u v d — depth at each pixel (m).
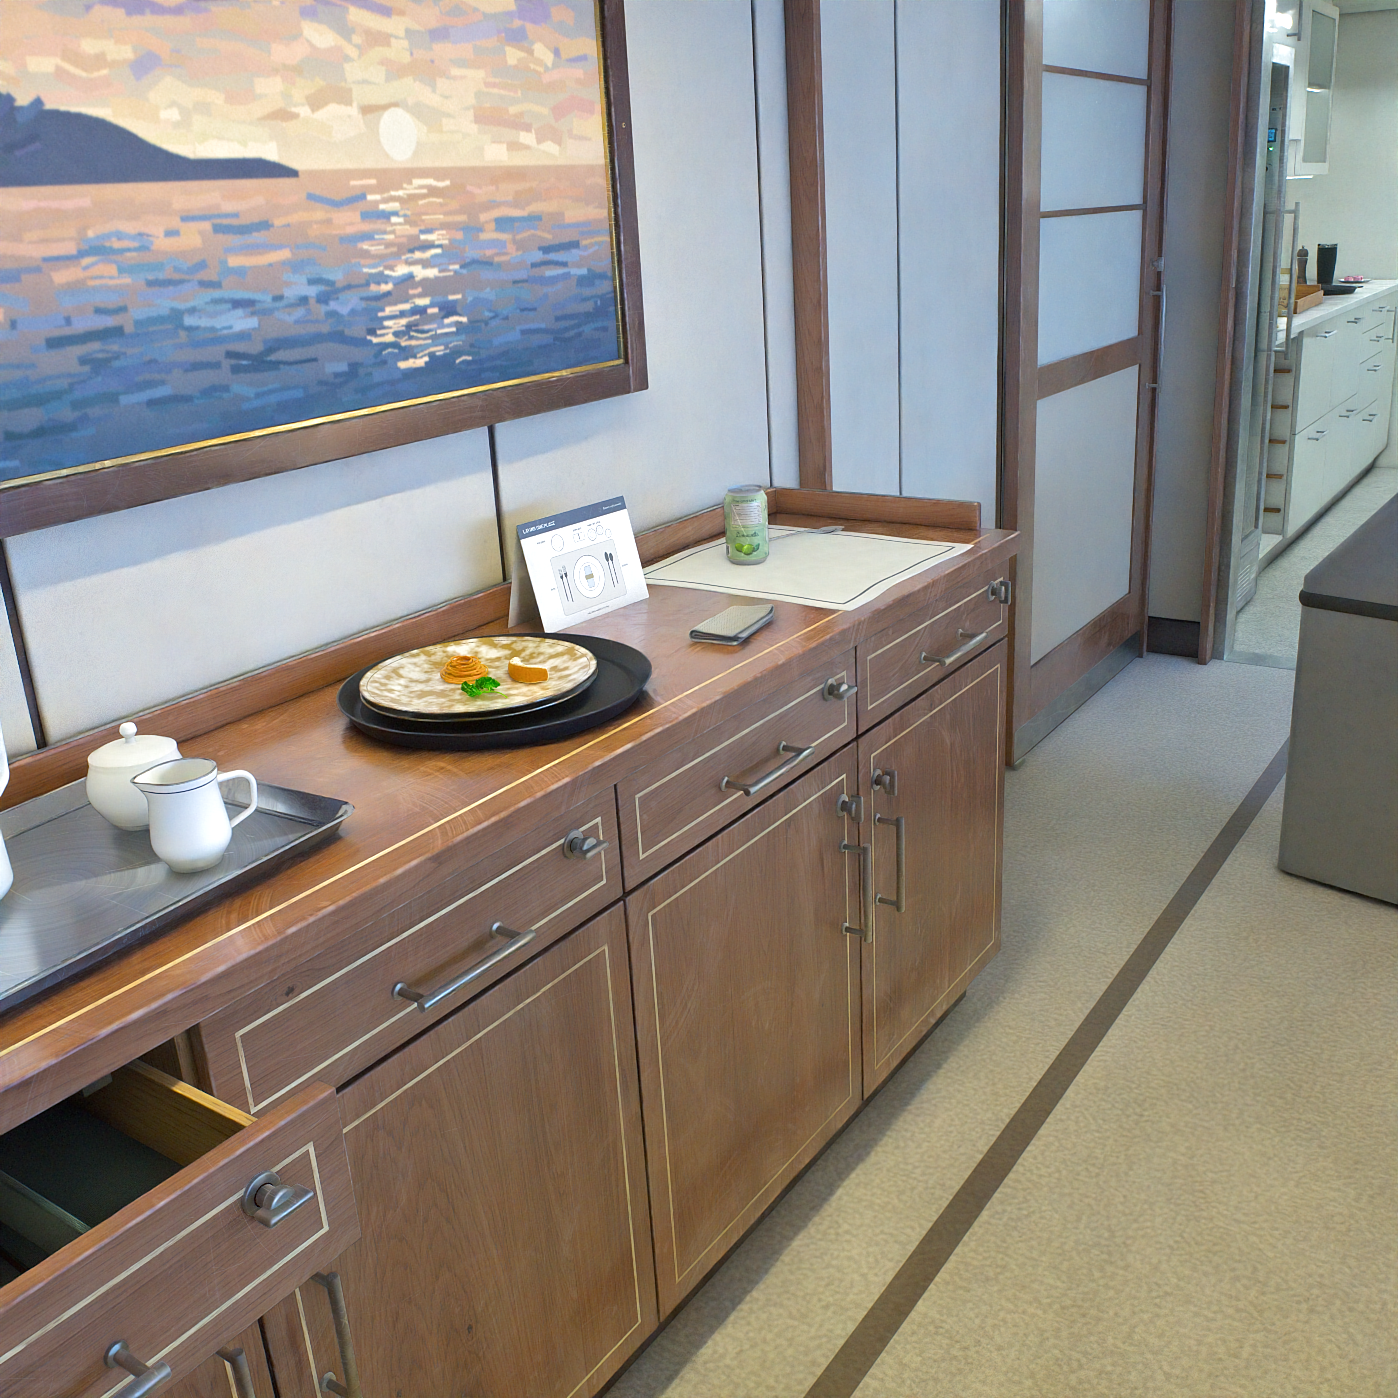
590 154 1.931
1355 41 6.447
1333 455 5.785
